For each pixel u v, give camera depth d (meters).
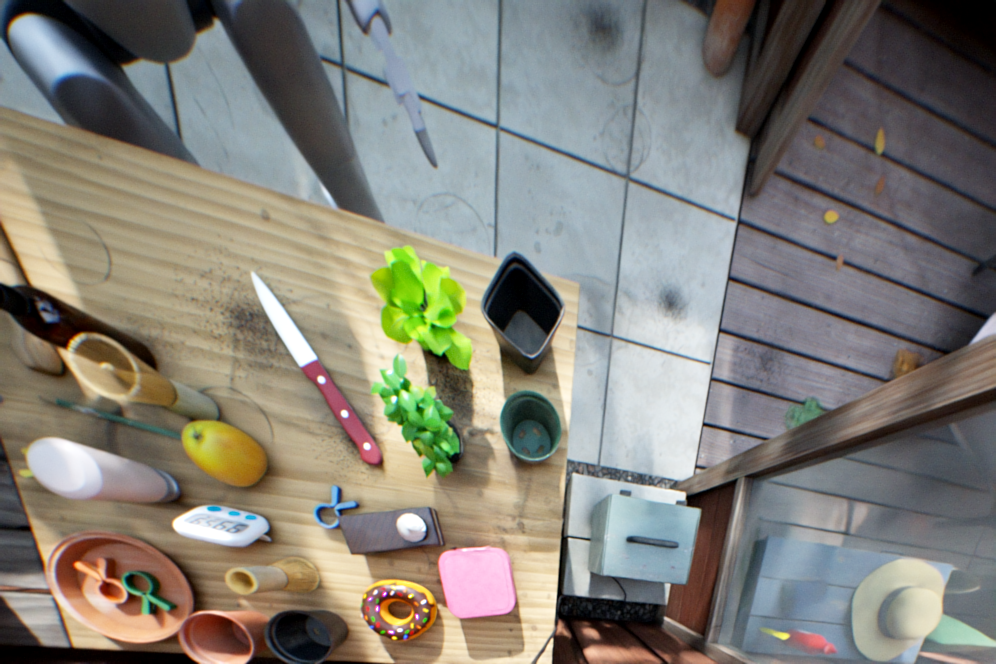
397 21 0.862
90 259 0.385
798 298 1.230
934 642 1.265
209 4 0.418
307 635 0.539
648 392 1.224
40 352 0.385
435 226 0.988
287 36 0.439
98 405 0.421
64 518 0.447
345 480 0.493
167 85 0.824
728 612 1.019
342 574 0.528
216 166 0.877
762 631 1.068
